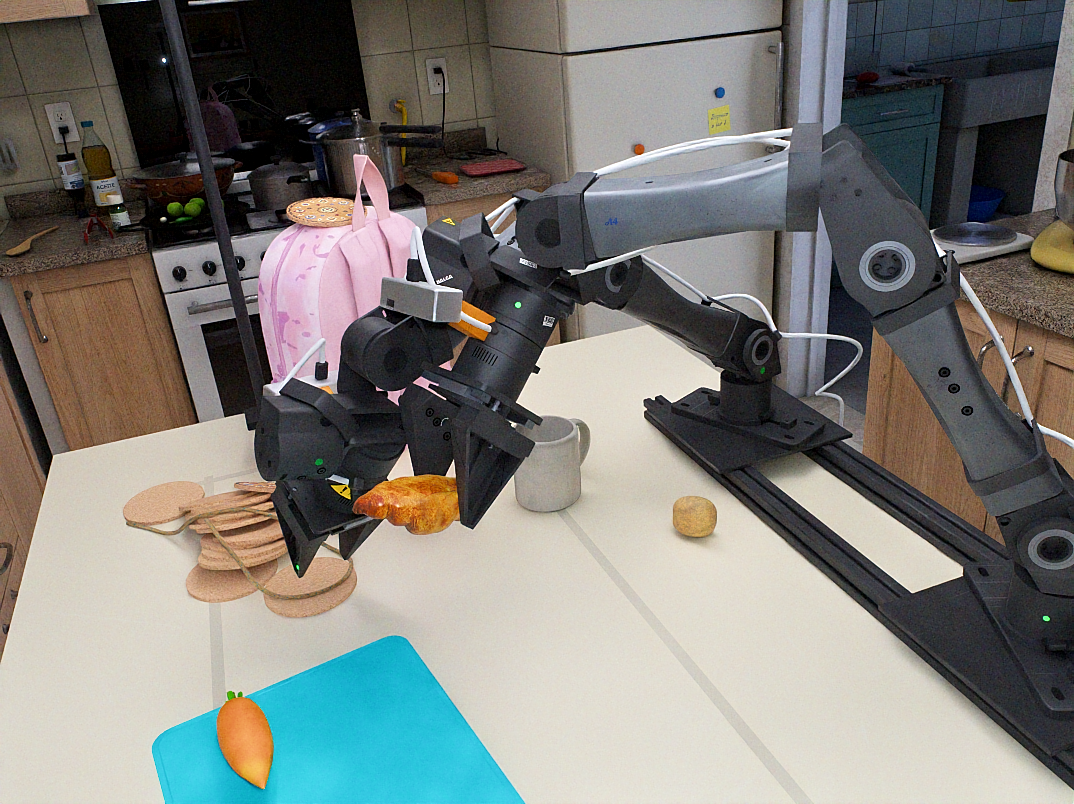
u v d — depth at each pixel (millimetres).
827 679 793
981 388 666
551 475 1051
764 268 3049
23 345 2419
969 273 1635
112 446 1334
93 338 2467
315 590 963
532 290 752
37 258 2312
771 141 809
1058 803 662
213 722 805
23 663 903
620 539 1012
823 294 3097
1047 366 1518
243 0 2741
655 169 2755
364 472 826
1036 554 696
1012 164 4519
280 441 759
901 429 1896
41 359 2431
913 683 781
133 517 1133
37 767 776
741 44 2702
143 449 1317
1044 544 698
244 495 1094
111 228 2554
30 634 944
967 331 1664
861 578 867
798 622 863
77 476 1257
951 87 3970
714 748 734
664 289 966
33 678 881
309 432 777
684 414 1187
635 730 759
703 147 713
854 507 1031
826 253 3034
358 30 2963
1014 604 750
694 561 964
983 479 693
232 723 744
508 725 775
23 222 2729
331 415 780
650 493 1094
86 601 989
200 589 983
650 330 1576
